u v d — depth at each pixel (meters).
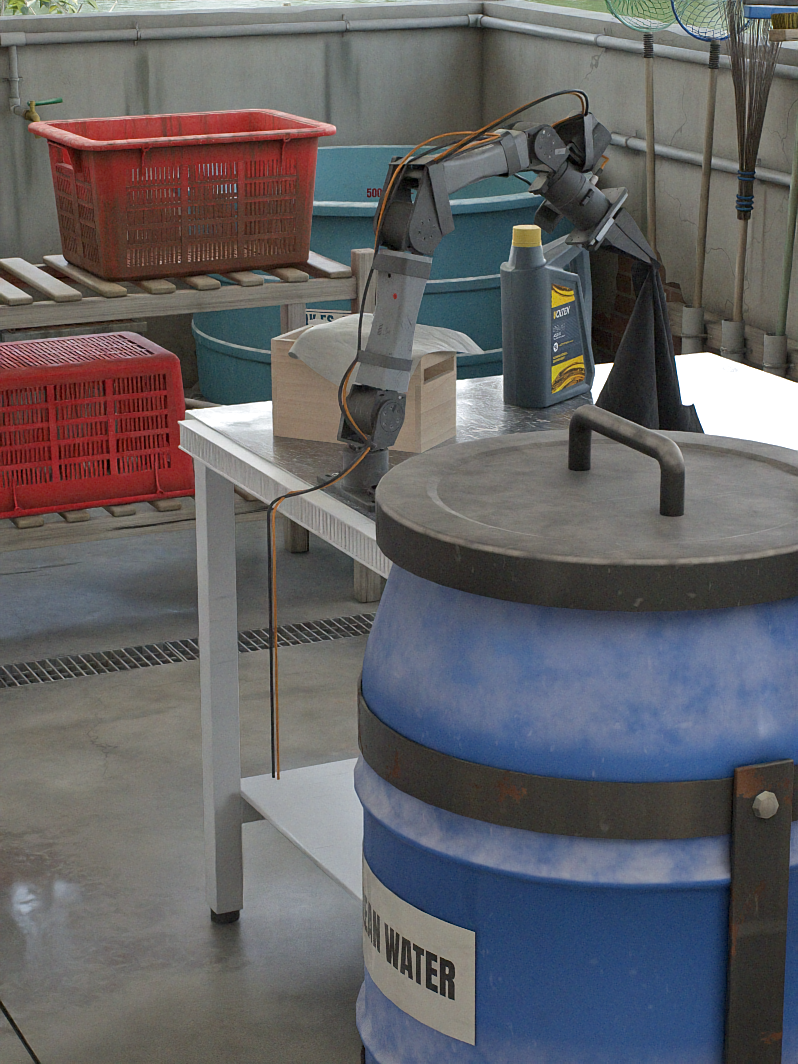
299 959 4.064
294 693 5.284
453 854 1.378
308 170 5.625
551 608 1.339
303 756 4.933
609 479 1.470
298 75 7.961
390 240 3.443
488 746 1.354
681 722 1.330
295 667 5.444
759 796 1.339
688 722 1.330
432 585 1.391
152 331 7.976
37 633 5.677
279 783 4.170
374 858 1.461
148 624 5.736
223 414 3.963
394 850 1.430
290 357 3.779
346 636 5.684
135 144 5.394
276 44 7.903
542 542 1.338
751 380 4.182
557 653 1.337
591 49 7.527
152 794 4.746
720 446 1.537
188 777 4.828
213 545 4.006
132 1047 3.779
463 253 6.963
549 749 1.338
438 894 1.401
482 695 1.356
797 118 6.380
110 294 5.435
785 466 1.493
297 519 3.531
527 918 1.369
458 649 1.368
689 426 3.706
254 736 5.040
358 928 4.175
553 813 1.343
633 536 1.354
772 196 6.707
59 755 4.944
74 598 5.927
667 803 1.333
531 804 1.346
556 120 7.786
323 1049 3.770
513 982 1.383
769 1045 1.388
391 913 1.443
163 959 4.066
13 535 5.488
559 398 4.030
